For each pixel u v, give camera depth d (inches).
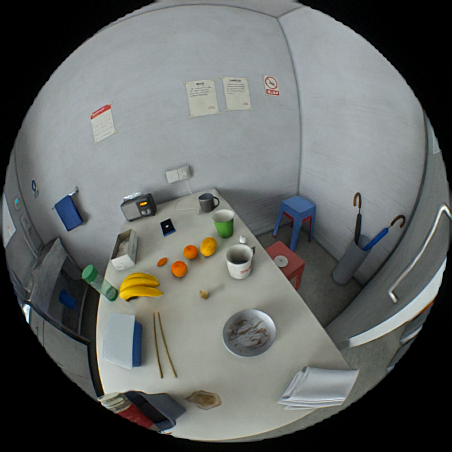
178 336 11.78
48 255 18.49
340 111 24.41
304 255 51.37
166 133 32.02
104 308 13.47
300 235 61.04
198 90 27.86
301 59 22.14
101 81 13.65
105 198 33.43
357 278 33.97
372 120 15.67
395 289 5.28
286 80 31.19
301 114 39.98
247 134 39.80
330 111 27.86
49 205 21.49
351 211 34.87
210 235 26.37
